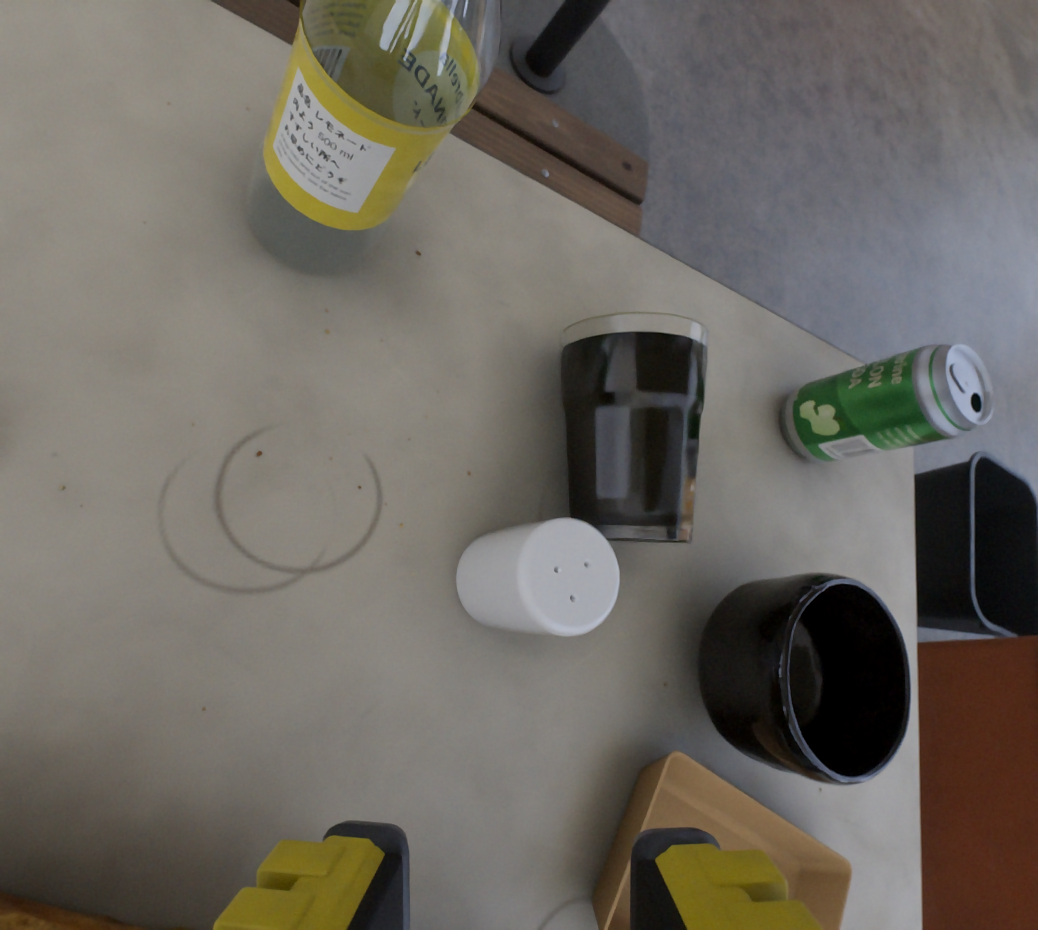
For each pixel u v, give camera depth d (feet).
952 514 4.200
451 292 1.249
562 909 1.116
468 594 1.093
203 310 1.018
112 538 0.900
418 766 1.044
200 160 1.061
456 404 1.207
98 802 0.836
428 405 1.178
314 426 1.068
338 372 1.107
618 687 1.261
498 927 1.057
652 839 0.327
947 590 4.051
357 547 1.064
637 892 0.319
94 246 0.960
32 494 0.865
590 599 0.991
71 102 0.983
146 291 0.983
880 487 1.818
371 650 1.043
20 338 0.892
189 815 0.881
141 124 1.027
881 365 1.441
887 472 1.849
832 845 1.459
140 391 0.952
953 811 2.970
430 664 1.086
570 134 2.807
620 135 4.594
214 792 0.900
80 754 0.837
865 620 1.317
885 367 1.423
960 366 1.361
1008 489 4.599
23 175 0.932
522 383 1.289
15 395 0.877
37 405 0.887
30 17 0.978
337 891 0.291
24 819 0.798
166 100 1.053
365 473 1.095
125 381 0.945
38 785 0.810
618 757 1.230
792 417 1.597
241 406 1.018
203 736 0.907
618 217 2.853
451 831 1.050
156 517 0.931
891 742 1.210
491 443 1.227
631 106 4.713
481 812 1.080
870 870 1.503
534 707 1.165
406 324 1.188
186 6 1.101
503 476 1.226
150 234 1.001
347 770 0.990
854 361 1.877
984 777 2.899
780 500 1.600
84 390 0.918
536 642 1.192
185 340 0.996
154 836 0.858
